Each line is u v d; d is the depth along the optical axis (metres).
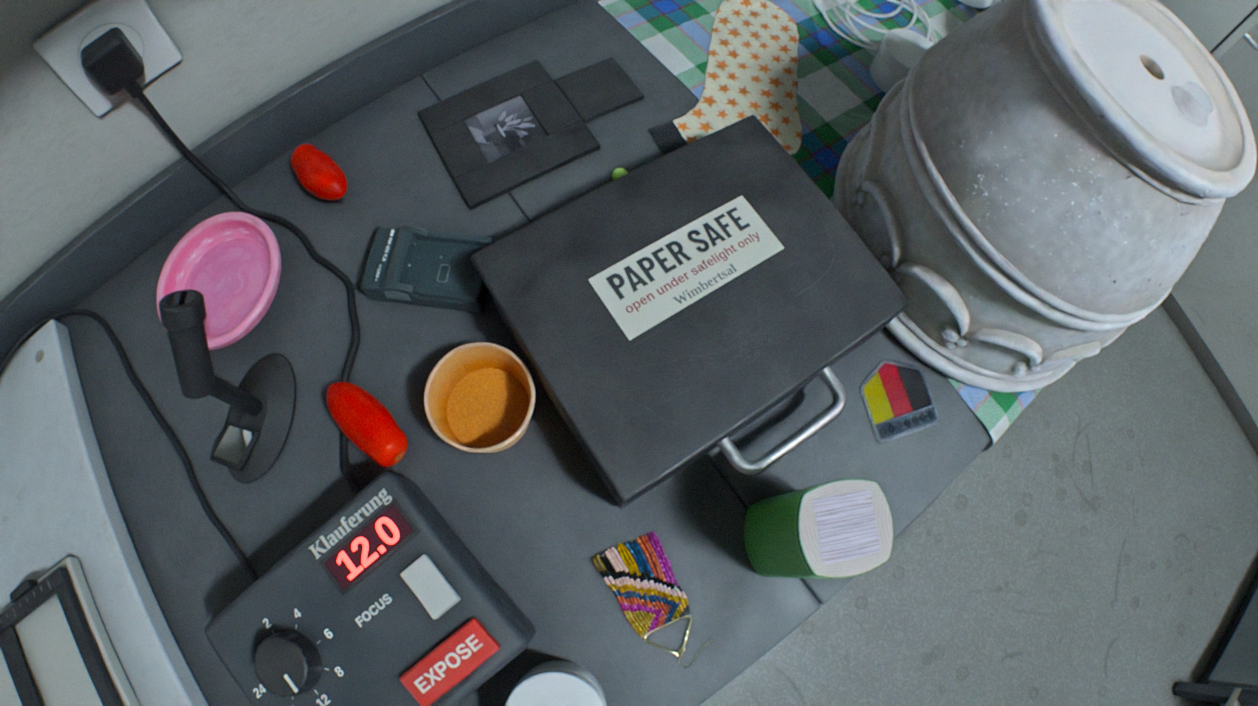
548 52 0.558
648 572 0.409
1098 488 1.306
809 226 0.433
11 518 0.347
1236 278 1.231
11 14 0.239
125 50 0.300
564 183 0.507
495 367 0.442
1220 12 0.612
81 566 0.344
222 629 0.311
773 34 0.583
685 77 0.555
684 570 0.411
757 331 0.403
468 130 0.513
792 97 0.554
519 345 0.416
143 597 0.350
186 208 0.464
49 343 0.400
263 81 0.438
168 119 0.396
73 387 0.399
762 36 0.581
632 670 0.385
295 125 0.485
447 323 0.459
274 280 0.432
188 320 0.306
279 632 0.310
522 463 0.429
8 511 0.348
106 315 0.439
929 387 0.468
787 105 0.550
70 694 0.297
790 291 0.414
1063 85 0.279
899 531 0.428
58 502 0.358
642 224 0.424
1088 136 0.279
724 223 0.428
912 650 1.161
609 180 0.511
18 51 0.259
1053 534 1.261
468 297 0.443
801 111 0.552
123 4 0.290
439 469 0.423
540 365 0.386
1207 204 0.268
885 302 0.417
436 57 0.534
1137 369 1.430
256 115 0.447
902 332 0.464
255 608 0.319
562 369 0.386
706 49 0.571
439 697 0.309
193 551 0.383
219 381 0.355
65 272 0.404
